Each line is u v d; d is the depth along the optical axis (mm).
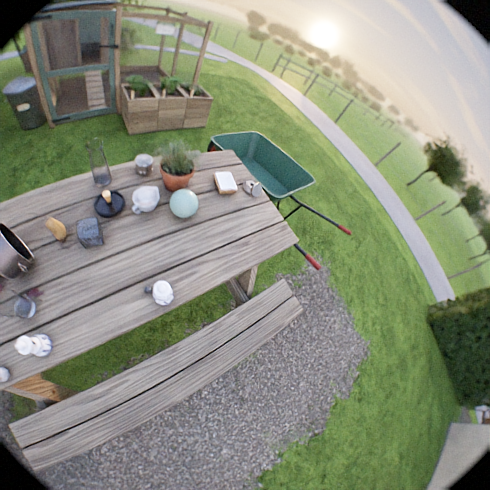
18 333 360
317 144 3488
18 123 1266
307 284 1823
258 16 25134
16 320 372
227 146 1597
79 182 661
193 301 1361
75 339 445
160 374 725
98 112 1694
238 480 832
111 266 593
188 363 795
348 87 20993
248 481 844
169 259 691
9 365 303
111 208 660
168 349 790
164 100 1683
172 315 1259
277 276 1733
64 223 573
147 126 1857
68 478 461
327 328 1684
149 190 706
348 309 1887
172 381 729
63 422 445
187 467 794
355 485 971
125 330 527
